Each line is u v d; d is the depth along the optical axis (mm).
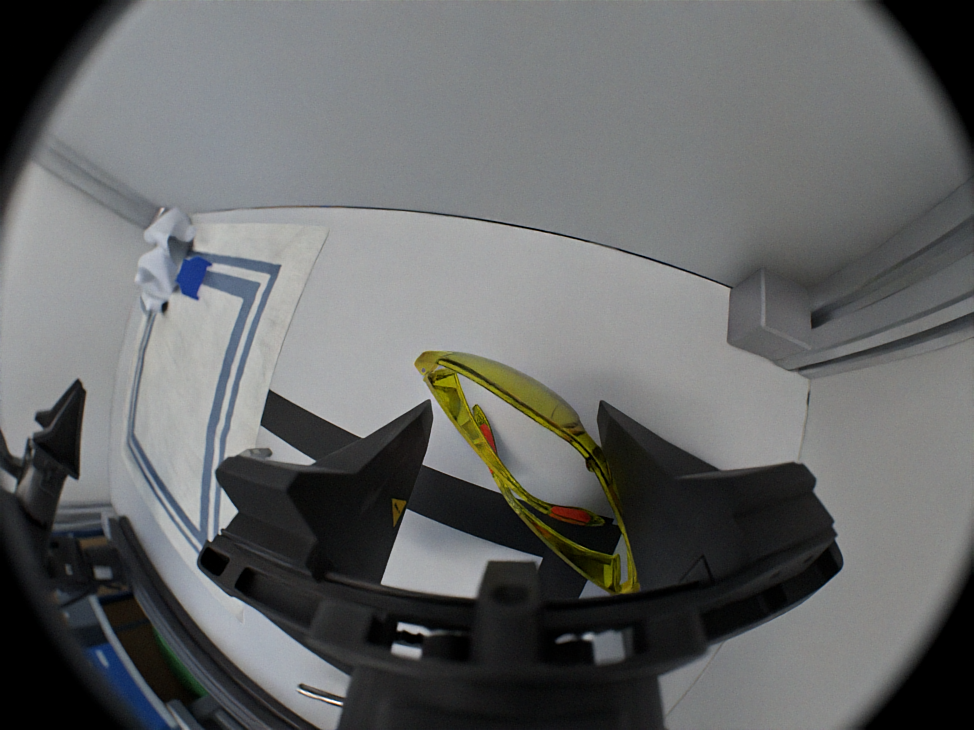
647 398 144
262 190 192
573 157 107
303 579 50
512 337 161
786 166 60
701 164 83
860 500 60
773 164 63
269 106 97
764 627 79
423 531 148
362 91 91
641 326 152
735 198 88
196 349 206
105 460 225
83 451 176
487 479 149
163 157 131
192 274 202
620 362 150
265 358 186
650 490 76
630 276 158
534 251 169
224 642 144
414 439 107
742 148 66
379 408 165
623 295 156
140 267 187
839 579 50
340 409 169
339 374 173
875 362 69
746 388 135
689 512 57
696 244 128
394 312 175
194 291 210
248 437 176
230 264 217
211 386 193
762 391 132
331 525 60
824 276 91
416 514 150
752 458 126
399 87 88
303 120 110
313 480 56
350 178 162
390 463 90
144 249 272
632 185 110
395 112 103
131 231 234
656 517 71
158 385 213
